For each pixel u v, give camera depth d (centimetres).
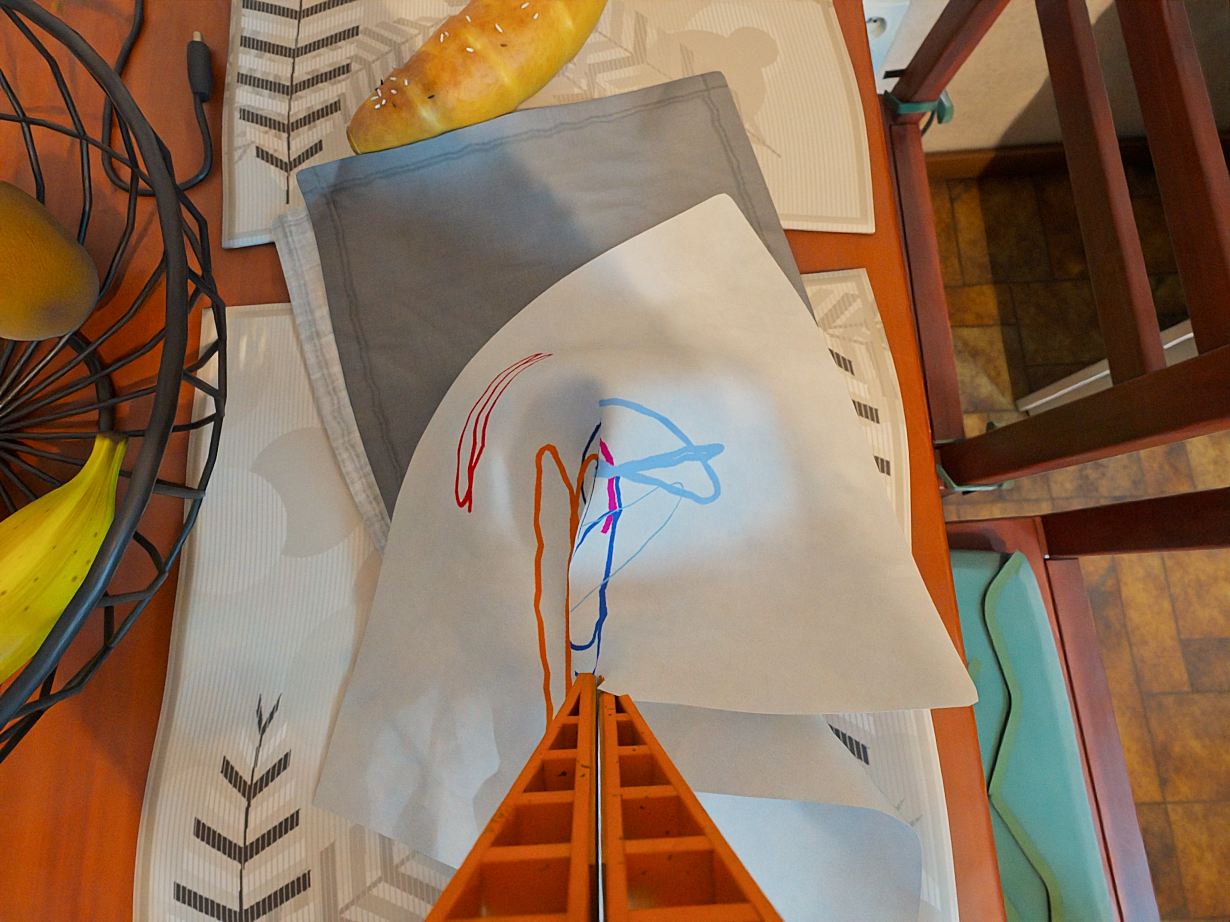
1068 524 50.1
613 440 19.1
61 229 24.7
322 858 23.3
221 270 28.8
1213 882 84.8
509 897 11.0
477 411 22.9
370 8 31.0
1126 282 36.8
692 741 18.9
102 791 24.4
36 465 27.4
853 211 27.3
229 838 23.5
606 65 29.7
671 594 20.9
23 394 28.1
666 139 28.2
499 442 21.7
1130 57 36.2
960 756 23.0
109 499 23.2
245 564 25.6
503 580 21.1
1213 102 94.6
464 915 10.4
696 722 19.1
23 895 23.8
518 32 25.9
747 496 22.2
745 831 20.0
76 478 23.0
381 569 24.9
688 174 27.7
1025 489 96.7
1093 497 95.9
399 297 27.3
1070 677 50.4
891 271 27.0
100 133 30.7
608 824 11.8
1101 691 50.0
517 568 21.0
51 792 24.5
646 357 21.7
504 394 21.8
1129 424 36.0
